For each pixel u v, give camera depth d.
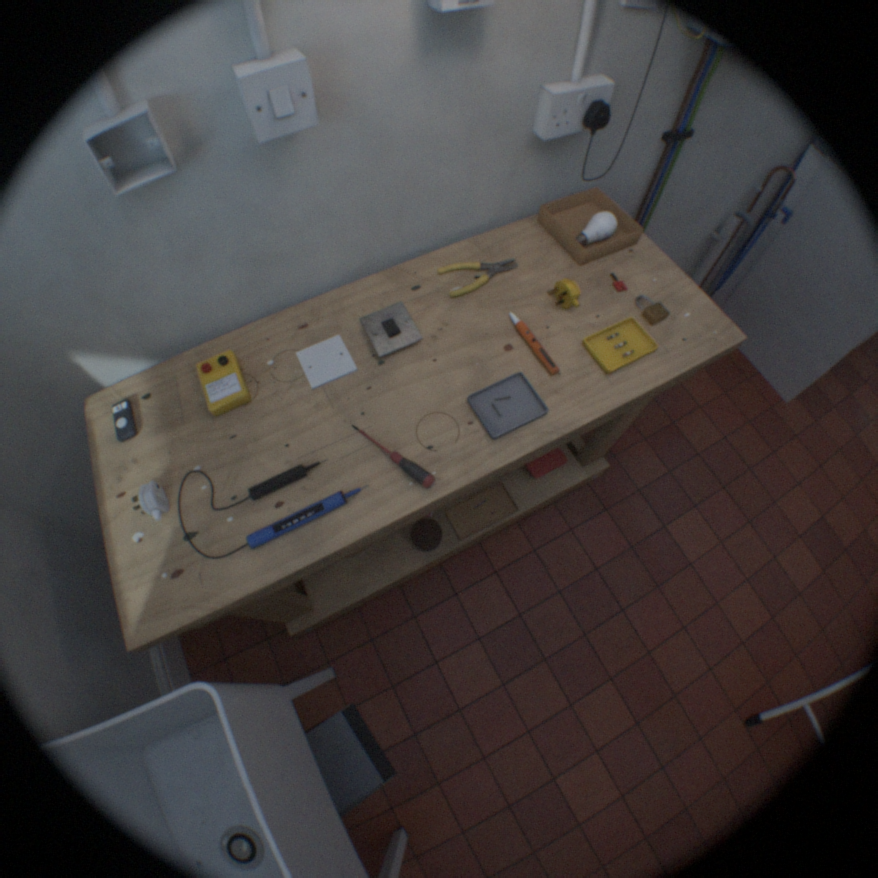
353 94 0.579
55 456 0.850
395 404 0.732
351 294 0.840
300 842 0.526
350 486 0.671
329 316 0.818
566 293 0.785
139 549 0.631
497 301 0.826
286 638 1.351
